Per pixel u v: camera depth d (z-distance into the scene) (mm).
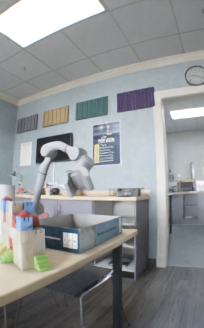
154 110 2575
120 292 977
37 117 3509
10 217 539
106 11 1763
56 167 3185
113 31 2069
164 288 1712
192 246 3085
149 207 2473
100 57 2571
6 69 2684
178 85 2486
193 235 3873
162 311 1317
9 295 337
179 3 1607
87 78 3076
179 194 5309
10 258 505
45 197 2505
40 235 510
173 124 5392
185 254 2705
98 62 2687
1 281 380
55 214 2437
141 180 2562
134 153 2646
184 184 5666
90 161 920
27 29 1946
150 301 1488
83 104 3068
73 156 948
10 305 1327
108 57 2572
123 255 2479
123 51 2441
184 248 3013
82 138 3032
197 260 2402
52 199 2484
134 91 2725
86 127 3026
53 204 2436
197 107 4181
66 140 3072
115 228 911
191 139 5887
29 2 1571
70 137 3046
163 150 2459
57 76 3014
